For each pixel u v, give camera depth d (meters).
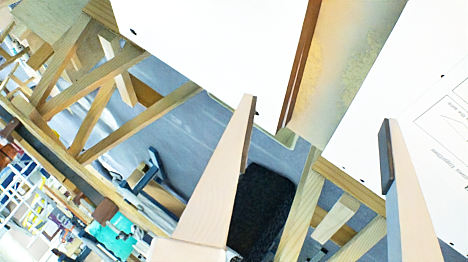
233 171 0.156
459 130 0.406
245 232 2.356
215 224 0.141
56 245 10.924
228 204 0.146
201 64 0.616
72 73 2.018
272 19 0.436
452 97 0.380
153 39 0.650
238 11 0.461
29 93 4.859
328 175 1.375
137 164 5.224
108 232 1.506
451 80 0.365
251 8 0.443
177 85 2.459
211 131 2.692
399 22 0.356
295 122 0.659
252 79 0.559
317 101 0.575
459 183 0.471
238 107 0.178
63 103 1.440
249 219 2.400
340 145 0.586
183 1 0.513
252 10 0.444
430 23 0.334
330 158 0.634
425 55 0.365
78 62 1.964
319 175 1.387
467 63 0.337
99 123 4.796
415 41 0.360
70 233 7.165
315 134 0.648
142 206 3.874
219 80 0.620
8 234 10.970
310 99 0.582
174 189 4.942
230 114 2.309
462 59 0.339
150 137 3.778
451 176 0.472
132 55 1.517
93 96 3.982
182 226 0.139
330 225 1.569
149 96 2.038
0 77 8.213
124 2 0.612
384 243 2.349
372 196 1.349
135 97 1.972
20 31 1.862
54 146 1.329
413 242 0.141
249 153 2.577
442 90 0.382
